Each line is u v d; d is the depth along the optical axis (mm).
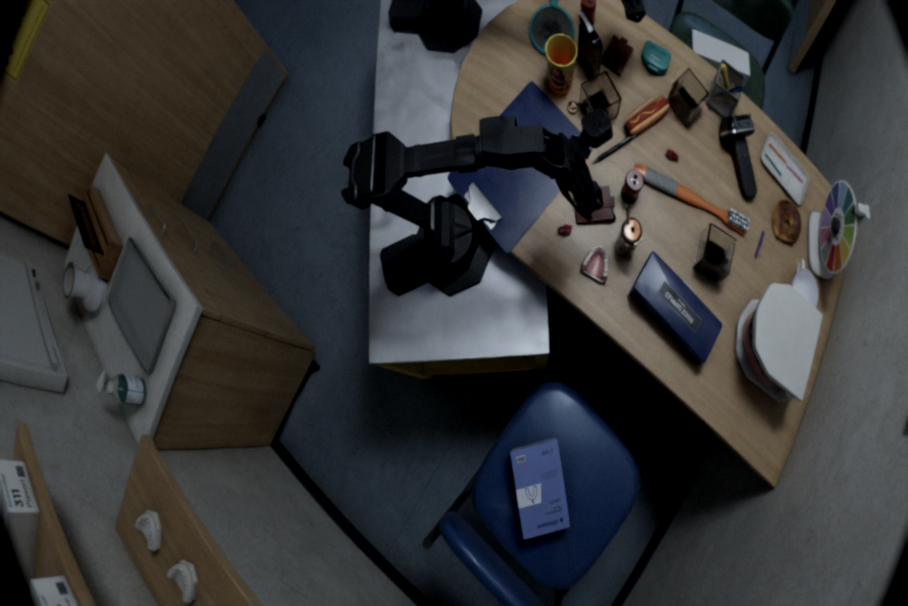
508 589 935
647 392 1702
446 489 1787
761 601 705
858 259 859
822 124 1453
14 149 923
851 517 529
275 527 1387
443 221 1090
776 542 771
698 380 986
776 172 1010
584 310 1063
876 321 680
